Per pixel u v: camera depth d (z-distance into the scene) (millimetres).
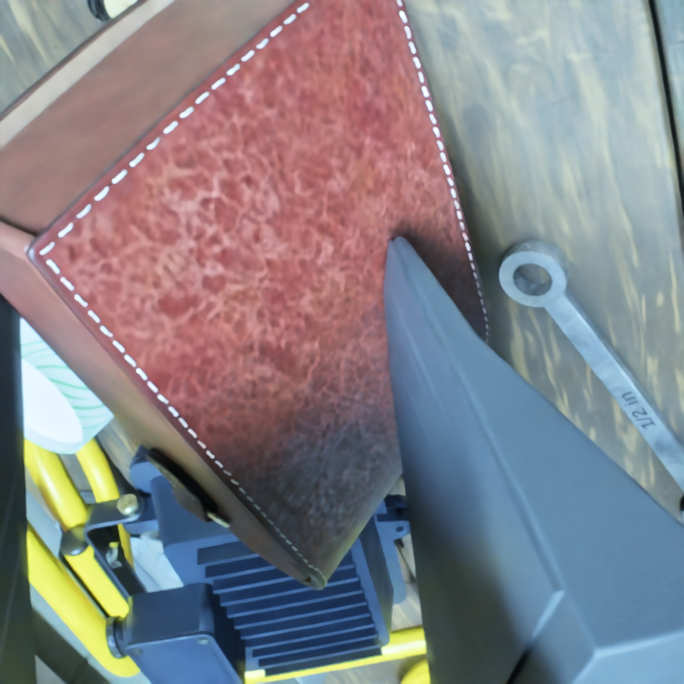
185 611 304
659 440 295
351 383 138
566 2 207
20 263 84
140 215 90
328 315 126
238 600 312
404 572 449
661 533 84
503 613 93
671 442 293
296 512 137
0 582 105
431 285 118
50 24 283
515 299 275
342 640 342
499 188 257
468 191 263
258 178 104
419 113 129
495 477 92
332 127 113
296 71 103
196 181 95
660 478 316
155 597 312
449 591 114
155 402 101
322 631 337
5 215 89
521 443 94
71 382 243
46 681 590
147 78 100
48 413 265
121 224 88
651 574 80
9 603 108
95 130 95
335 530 151
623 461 318
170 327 100
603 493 89
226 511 143
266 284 112
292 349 122
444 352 107
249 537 155
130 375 97
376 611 343
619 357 282
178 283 98
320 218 117
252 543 160
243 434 119
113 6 241
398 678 561
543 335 292
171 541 297
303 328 122
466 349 107
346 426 142
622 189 239
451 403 105
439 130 135
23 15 285
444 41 230
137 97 97
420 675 500
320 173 114
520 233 266
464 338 109
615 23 205
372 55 114
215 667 311
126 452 490
